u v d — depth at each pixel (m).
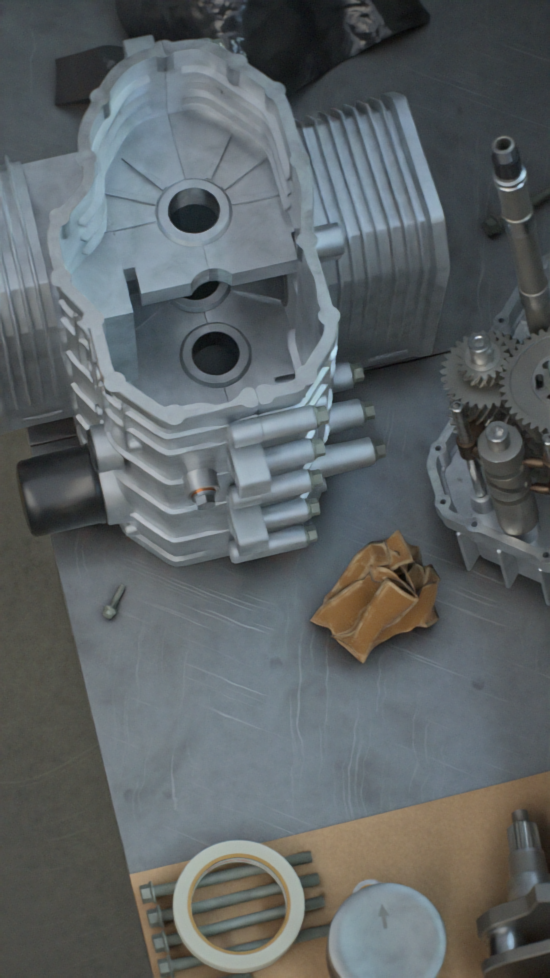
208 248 1.803
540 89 2.109
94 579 1.923
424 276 1.829
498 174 1.627
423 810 1.851
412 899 1.758
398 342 1.949
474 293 2.028
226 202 1.815
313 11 2.095
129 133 1.841
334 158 1.830
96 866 2.842
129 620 1.910
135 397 1.657
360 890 1.760
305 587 1.923
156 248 1.802
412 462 1.967
